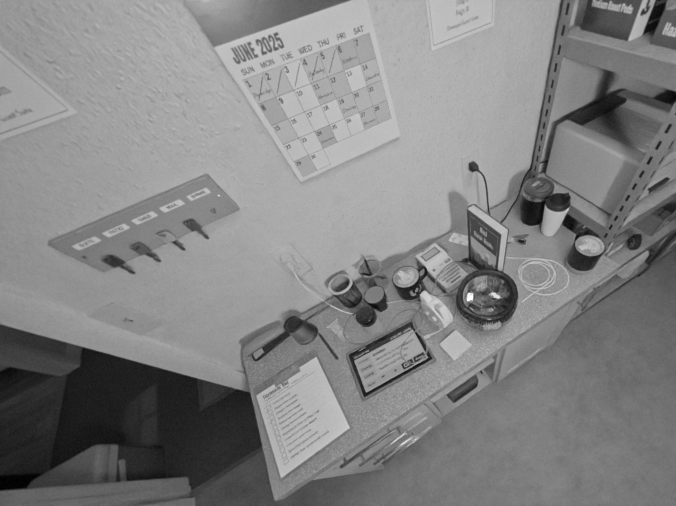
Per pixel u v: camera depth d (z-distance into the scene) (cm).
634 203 79.5
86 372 206.1
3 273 49.1
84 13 35.9
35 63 36.5
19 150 40.8
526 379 161.7
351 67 54.2
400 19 53.7
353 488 144.4
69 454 174.5
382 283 96.4
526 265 92.1
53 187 45.1
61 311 56.6
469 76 68.9
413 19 54.8
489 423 152.1
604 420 145.6
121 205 51.1
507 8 62.5
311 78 52.1
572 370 161.0
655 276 185.7
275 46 46.6
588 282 86.2
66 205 47.3
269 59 47.3
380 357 81.2
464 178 91.9
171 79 43.7
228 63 45.1
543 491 133.3
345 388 78.7
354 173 70.8
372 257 95.7
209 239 63.4
